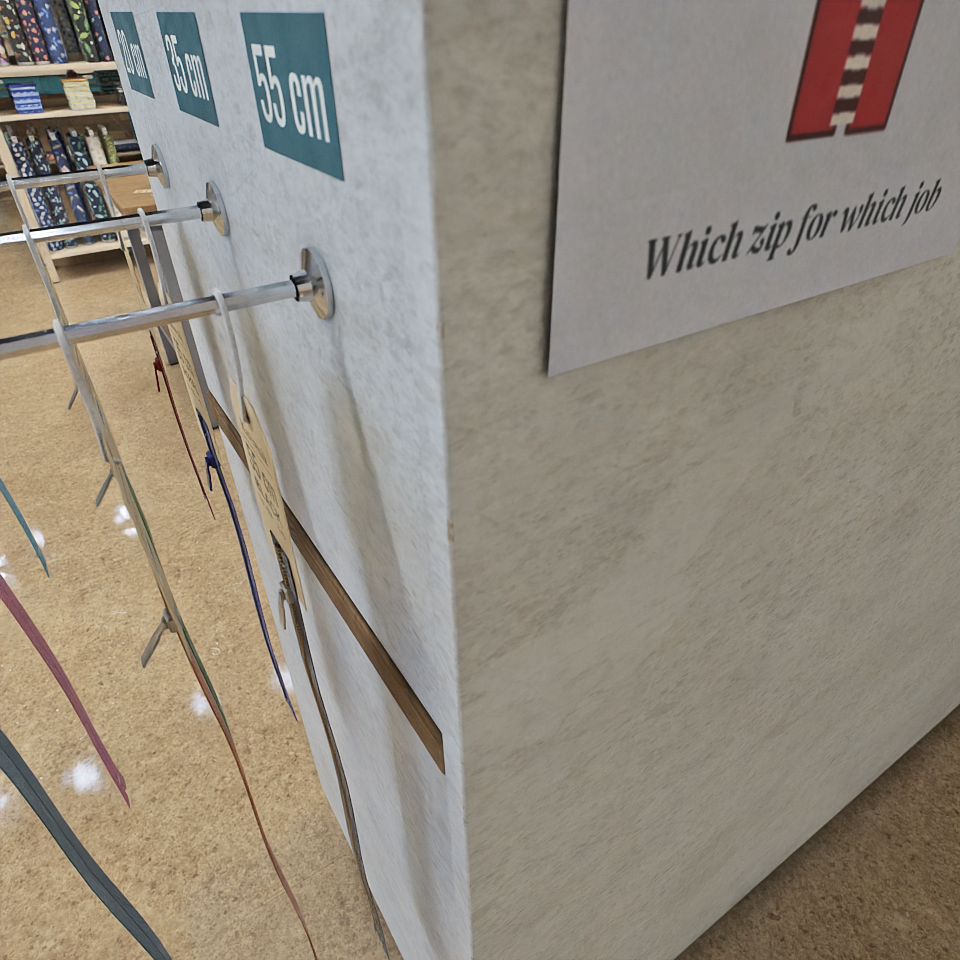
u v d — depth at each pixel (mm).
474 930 480
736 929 1094
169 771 1334
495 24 171
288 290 291
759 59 222
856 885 1145
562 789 441
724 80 218
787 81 233
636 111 205
